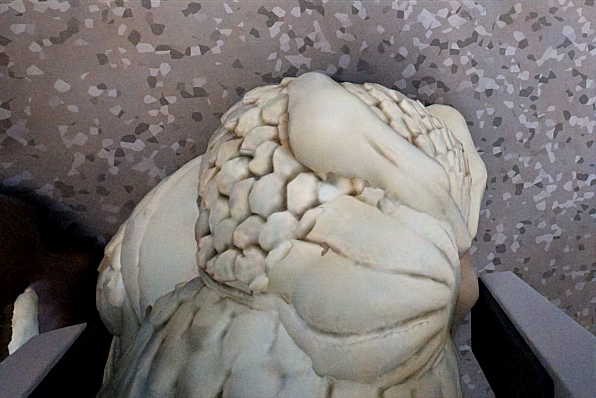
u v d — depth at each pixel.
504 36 0.134
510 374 0.082
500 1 0.131
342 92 0.081
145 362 0.075
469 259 0.096
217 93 0.122
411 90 0.132
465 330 0.155
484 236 0.148
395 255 0.075
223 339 0.072
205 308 0.077
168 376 0.071
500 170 0.144
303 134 0.077
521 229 0.150
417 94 0.133
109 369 0.099
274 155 0.080
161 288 0.087
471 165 0.110
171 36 0.117
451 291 0.080
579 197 0.152
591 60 0.141
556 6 0.135
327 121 0.077
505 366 0.084
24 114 0.115
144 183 0.124
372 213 0.078
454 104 0.136
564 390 0.069
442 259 0.079
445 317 0.078
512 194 0.146
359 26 0.125
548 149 0.145
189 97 0.121
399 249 0.075
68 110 0.116
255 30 0.121
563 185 0.149
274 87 0.094
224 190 0.081
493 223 0.148
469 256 0.097
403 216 0.080
